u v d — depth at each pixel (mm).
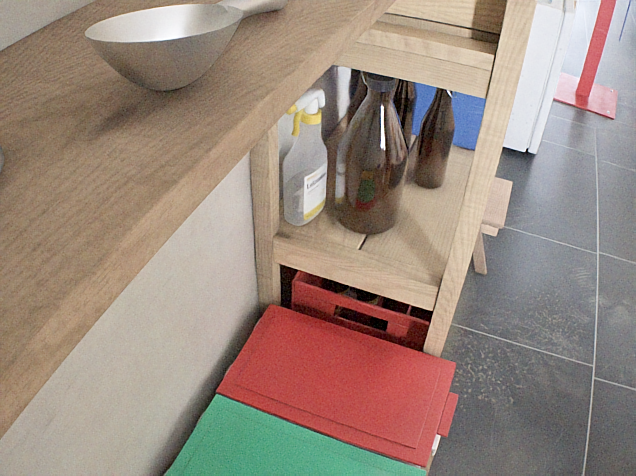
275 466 827
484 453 1626
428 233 1009
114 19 293
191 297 834
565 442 1647
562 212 2555
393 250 972
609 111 3387
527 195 2644
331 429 884
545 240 2396
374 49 692
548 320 2044
